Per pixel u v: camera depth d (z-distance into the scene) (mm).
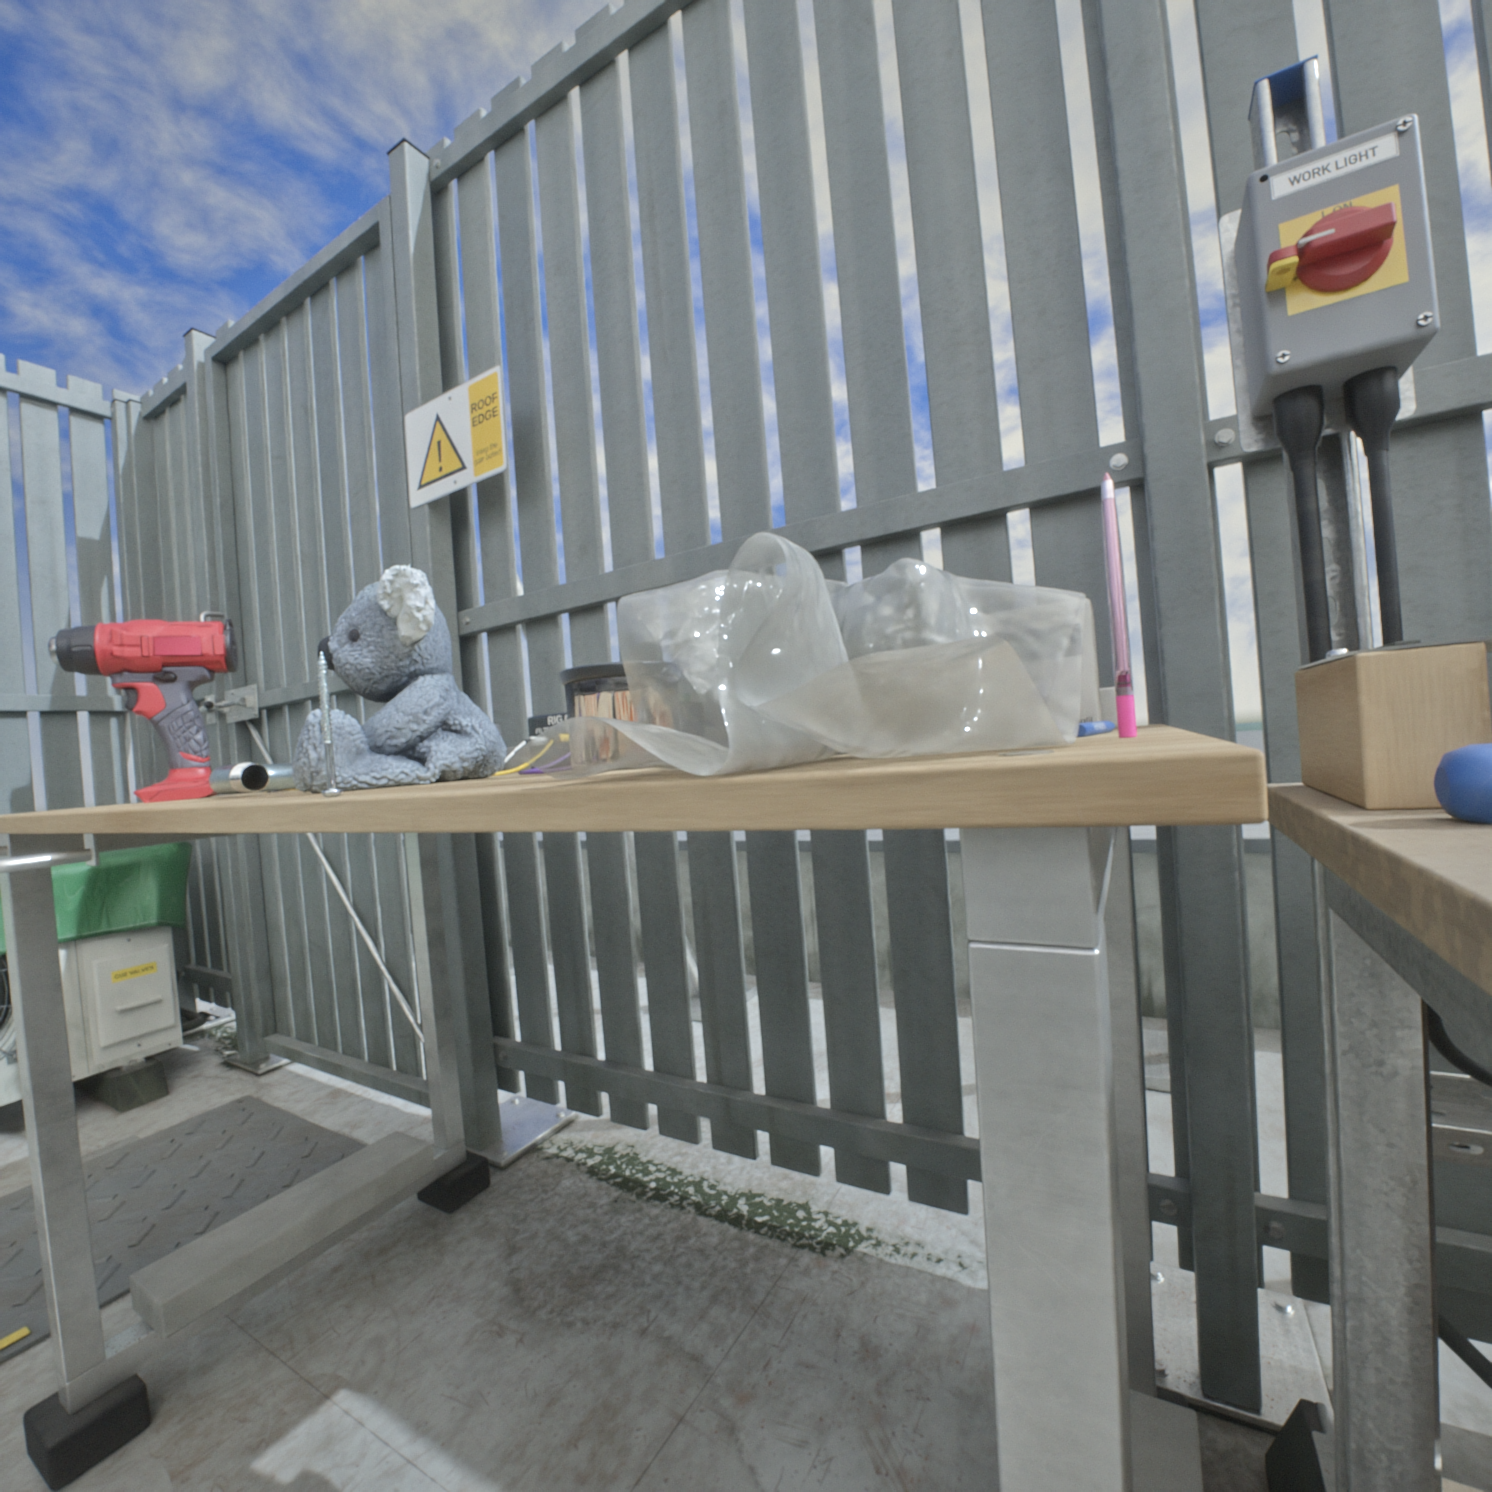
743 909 2454
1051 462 859
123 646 850
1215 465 783
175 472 2186
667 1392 848
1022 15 872
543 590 1315
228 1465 782
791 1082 1125
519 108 1296
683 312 1161
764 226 1077
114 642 846
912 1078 1020
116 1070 1757
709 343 1138
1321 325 457
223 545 1889
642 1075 1253
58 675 2089
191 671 895
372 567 1587
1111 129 756
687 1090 1197
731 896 1167
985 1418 780
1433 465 697
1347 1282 376
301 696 1696
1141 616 844
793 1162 1130
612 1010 1316
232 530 1911
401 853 1598
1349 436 519
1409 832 241
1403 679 287
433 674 619
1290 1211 766
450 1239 1164
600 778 349
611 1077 1286
